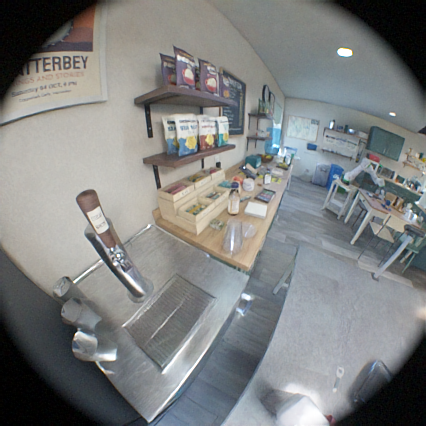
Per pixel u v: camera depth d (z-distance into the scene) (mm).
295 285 662
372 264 1357
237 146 1516
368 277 608
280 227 2140
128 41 300
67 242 411
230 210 844
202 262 606
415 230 345
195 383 634
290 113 3382
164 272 555
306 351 383
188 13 381
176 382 235
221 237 710
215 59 735
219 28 597
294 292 629
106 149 466
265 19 540
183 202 762
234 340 926
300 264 774
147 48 379
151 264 584
